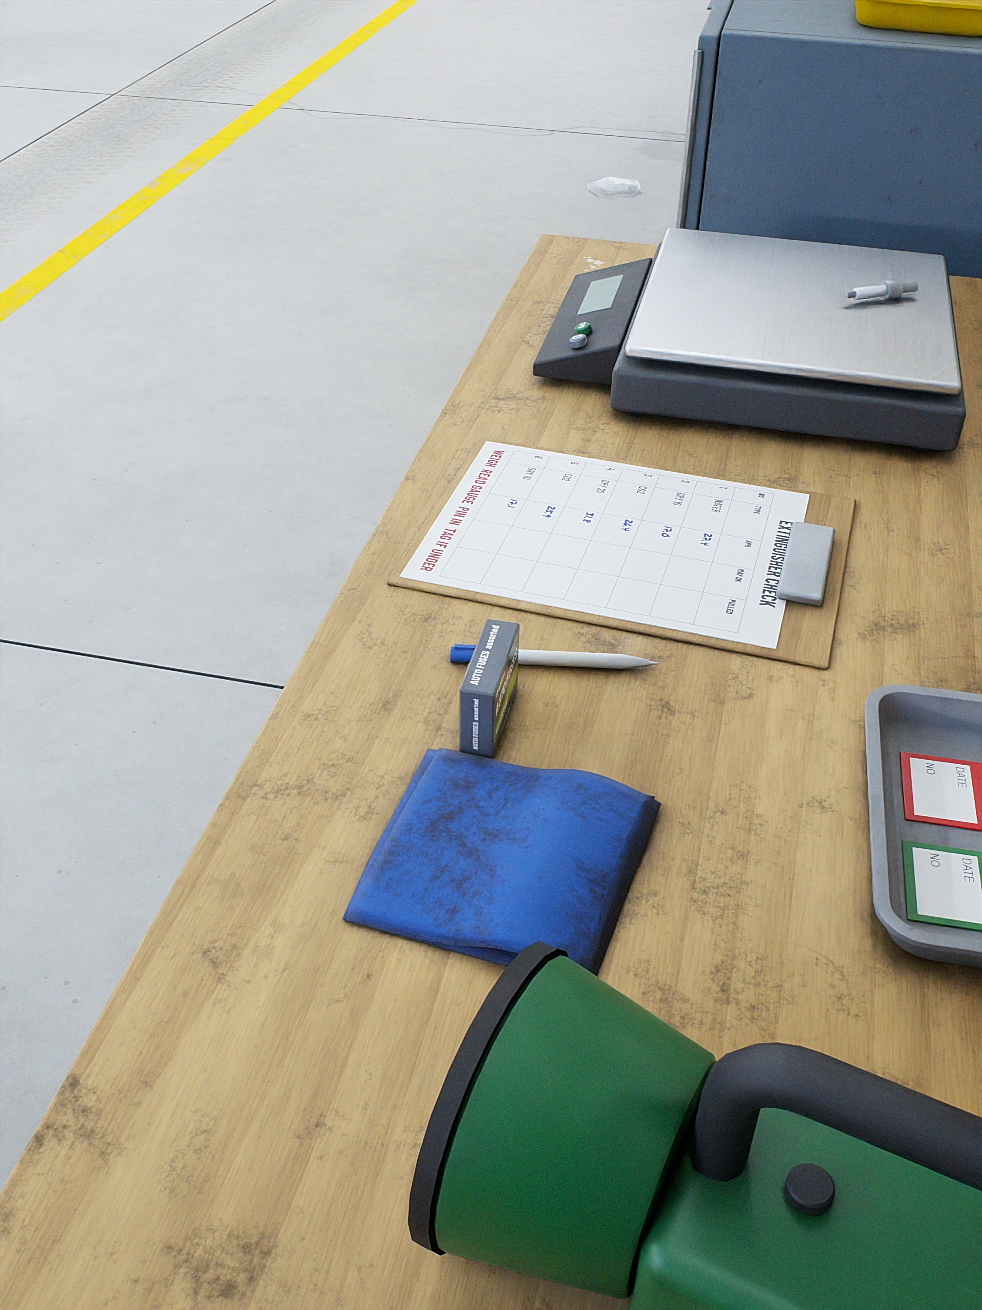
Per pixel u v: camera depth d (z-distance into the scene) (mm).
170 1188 575
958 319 1335
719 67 1404
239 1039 637
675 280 1228
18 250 3829
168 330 3400
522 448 1097
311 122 4881
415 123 4889
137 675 2274
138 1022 644
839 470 1086
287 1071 623
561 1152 471
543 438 1121
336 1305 535
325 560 2565
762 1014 654
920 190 1433
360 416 3039
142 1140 593
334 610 919
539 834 730
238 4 6457
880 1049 638
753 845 746
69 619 2399
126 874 1909
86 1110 605
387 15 6304
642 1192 466
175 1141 593
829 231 1483
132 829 1981
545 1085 480
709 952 684
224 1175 580
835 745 814
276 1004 654
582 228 4037
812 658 878
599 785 761
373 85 5301
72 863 1925
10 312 3477
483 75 5450
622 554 972
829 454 1107
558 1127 473
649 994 662
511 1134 474
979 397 1196
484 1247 489
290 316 3480
